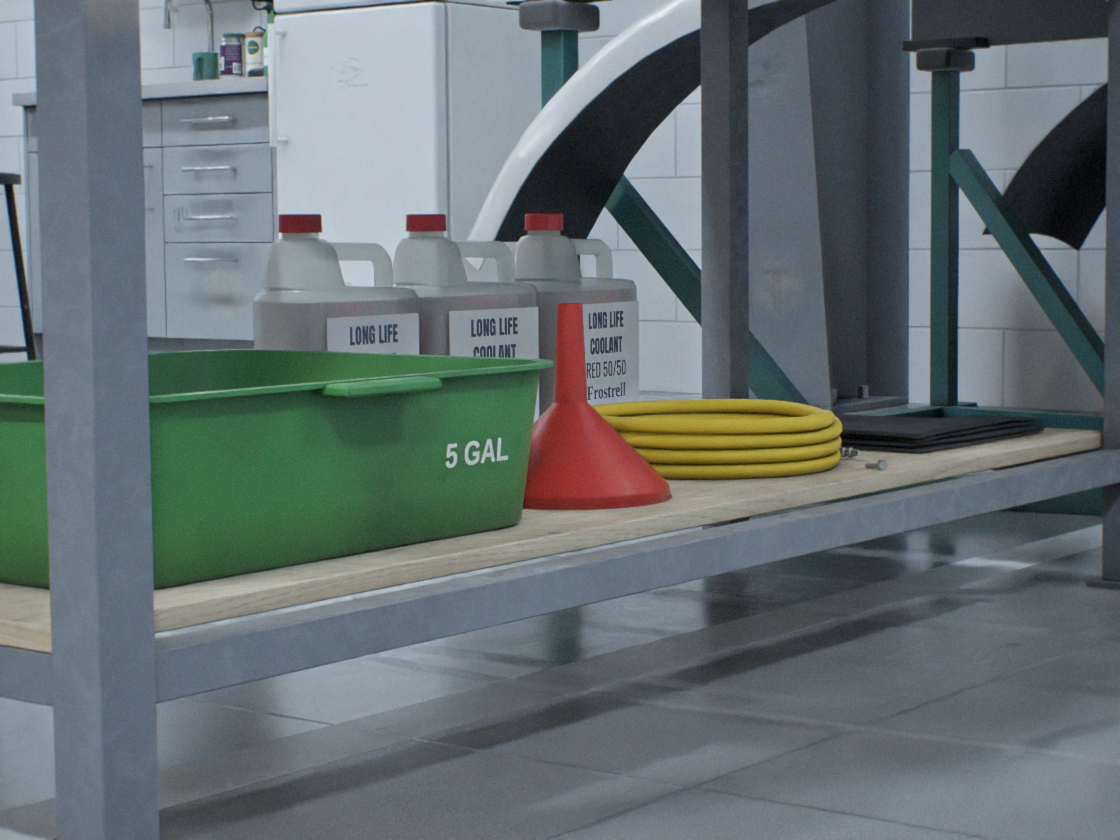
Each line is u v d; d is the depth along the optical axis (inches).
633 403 105.97
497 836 69.37
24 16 314.95
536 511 85.89
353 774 77.41
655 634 103.51
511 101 247.61
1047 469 106.53
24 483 67.73
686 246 250.22
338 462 73.30
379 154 242.76
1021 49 224.19
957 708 87.15
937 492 97.87
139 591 61.17
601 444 88.22
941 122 205.34
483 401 78.83
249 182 258.68
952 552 128.57
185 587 68.30
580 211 155.71
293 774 77.48
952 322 206.95
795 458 96.98
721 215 128.68
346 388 71.06
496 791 74.91
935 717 85.59
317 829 70.35
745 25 128.74
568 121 139.74
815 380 222.79
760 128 220.77
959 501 99.55
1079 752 79.73
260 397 70.02
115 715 60.68
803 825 70.34
